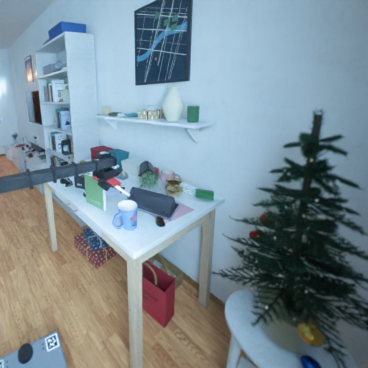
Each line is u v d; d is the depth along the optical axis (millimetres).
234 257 1170
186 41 1184
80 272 1605
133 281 878
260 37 920
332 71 763
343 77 744
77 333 1199
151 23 1365
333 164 798
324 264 655
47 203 1736
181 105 1199
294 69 846
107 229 954
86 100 1961
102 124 2043
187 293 1384
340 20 729
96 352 1105
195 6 1130
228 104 1071
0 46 4438
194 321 1218
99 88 1989
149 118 1343
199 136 1229
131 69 1601
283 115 897
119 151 1725
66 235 2036
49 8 2608
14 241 2003
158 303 1194
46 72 2366
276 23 869
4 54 4714
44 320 1281
